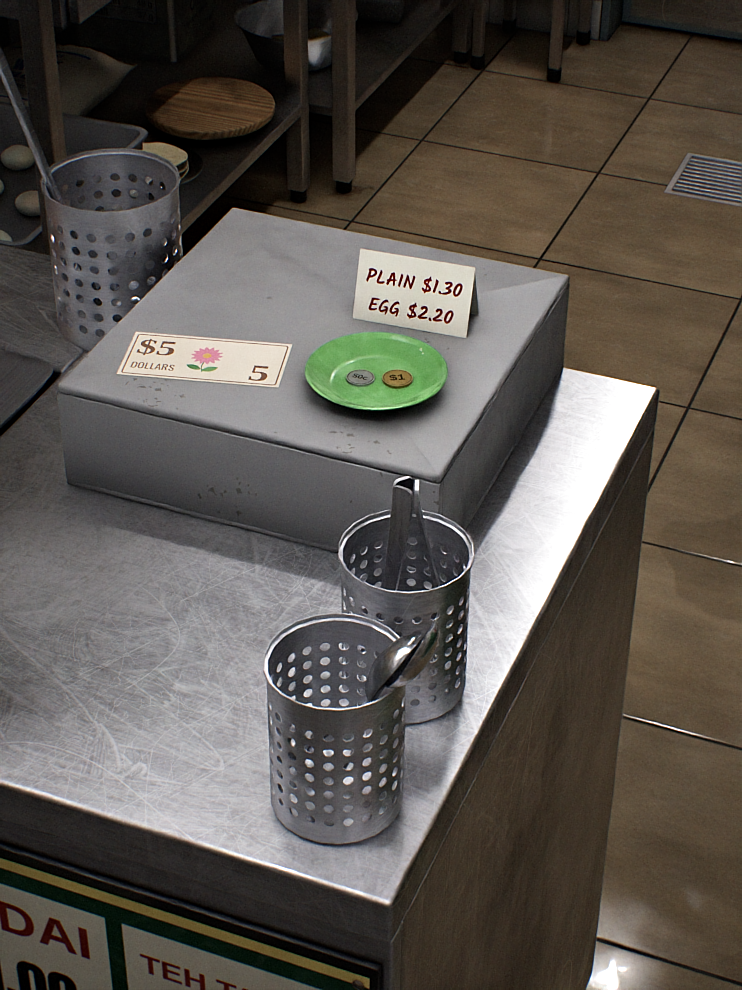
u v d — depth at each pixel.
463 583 1.311
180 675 1.401
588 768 1.831
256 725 1.359
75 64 3.700
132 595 1.475
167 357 1.565
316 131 4.181
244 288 1.657
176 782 1.313
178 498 1.551
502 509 1.568
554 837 1.741
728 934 2.365
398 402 1.503
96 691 1.386
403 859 1.257
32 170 3.355
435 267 1.584
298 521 1.514
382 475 1.455
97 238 1.680
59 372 1.734
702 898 2.413
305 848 1.264
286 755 1.234
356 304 1.613
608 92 4.355
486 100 4.316
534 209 3.897
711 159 4.088
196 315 1.620
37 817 1.317
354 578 1.296
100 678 1.398
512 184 3.985
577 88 4.371
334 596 1.476
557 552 1.522
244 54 4.045
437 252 1.711
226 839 1.270
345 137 3.857
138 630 1.442
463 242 3.783
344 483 1.474
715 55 4.526
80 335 1.750
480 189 3.966
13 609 1.460
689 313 3.569
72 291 1.725
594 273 3.688
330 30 4.071
